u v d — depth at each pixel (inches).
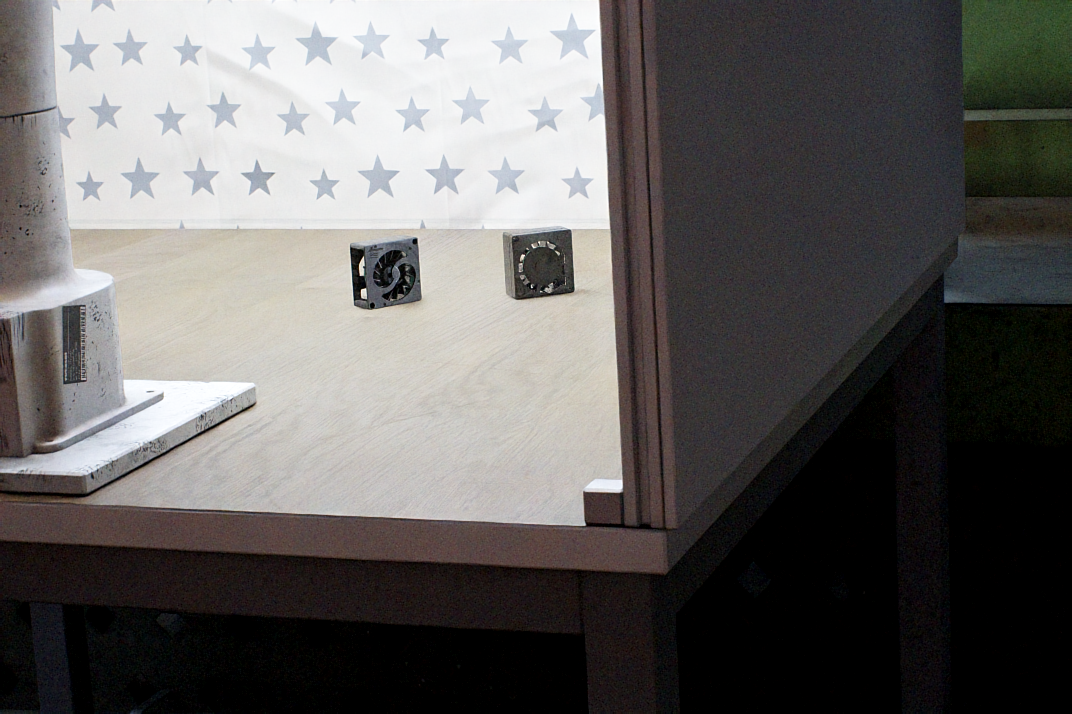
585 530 44.26
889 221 62.02
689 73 43.87
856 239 58.14
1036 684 80.92
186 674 92.07
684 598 46.51
